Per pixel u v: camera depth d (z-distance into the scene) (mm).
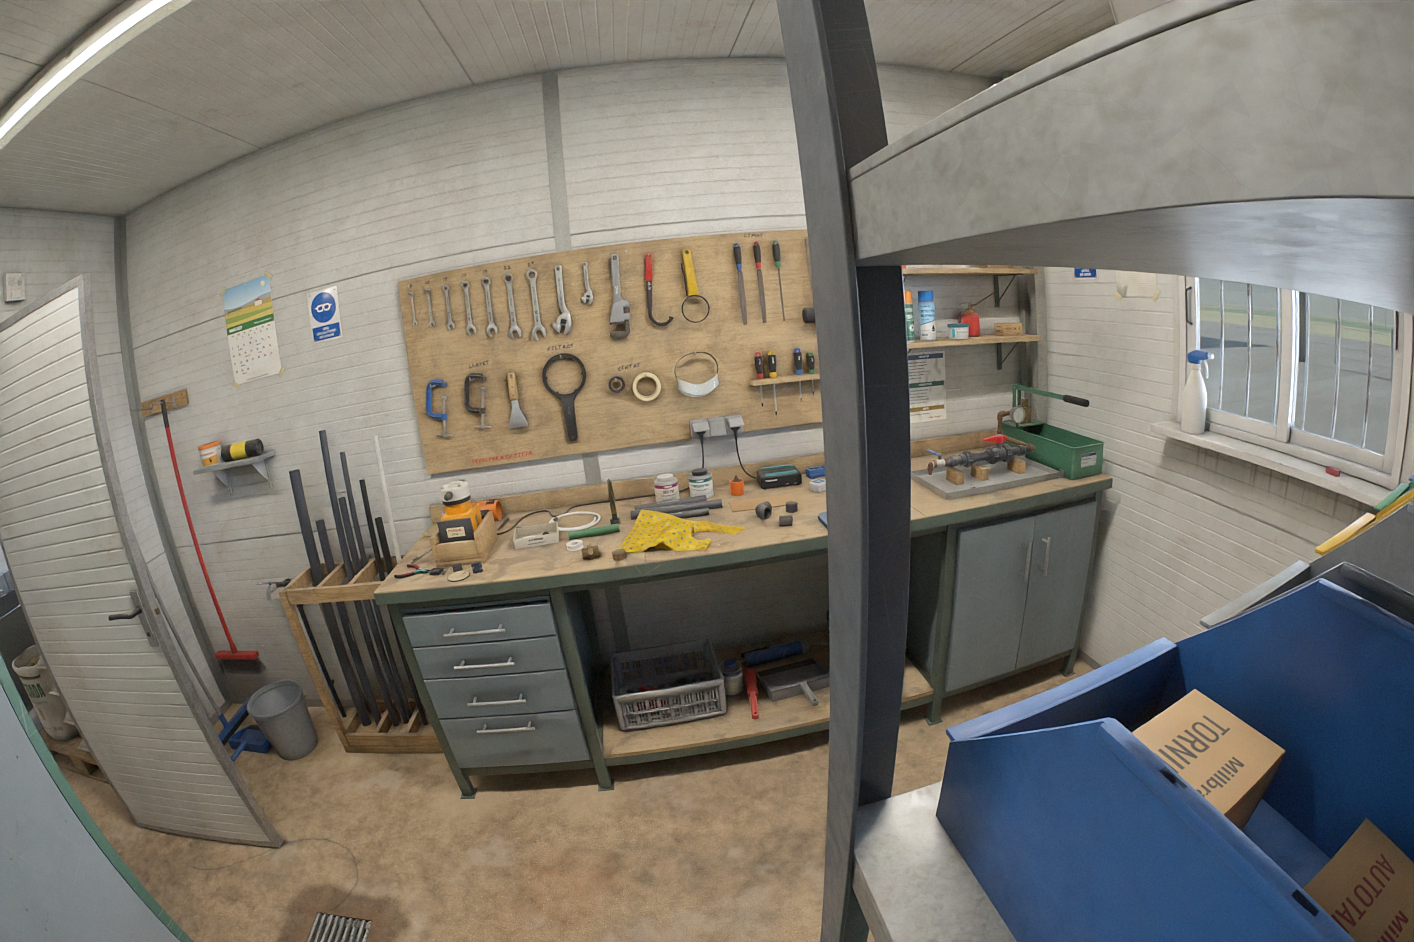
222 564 2075
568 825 1688
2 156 584
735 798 1778
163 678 1184
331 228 1845
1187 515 1527
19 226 925
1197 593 1478
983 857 190
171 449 1814
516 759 1769
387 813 1680
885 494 214
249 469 2006
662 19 1540
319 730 2125
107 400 1617
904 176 122
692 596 2410
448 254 1952
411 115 1788
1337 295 205
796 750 1983
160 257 1698
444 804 1760
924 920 180
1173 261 135
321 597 1833
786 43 168
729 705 2055
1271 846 132
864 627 190
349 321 1947
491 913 1302
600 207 1994
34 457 923
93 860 269
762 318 2121
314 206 1808
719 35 1701
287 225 1804
